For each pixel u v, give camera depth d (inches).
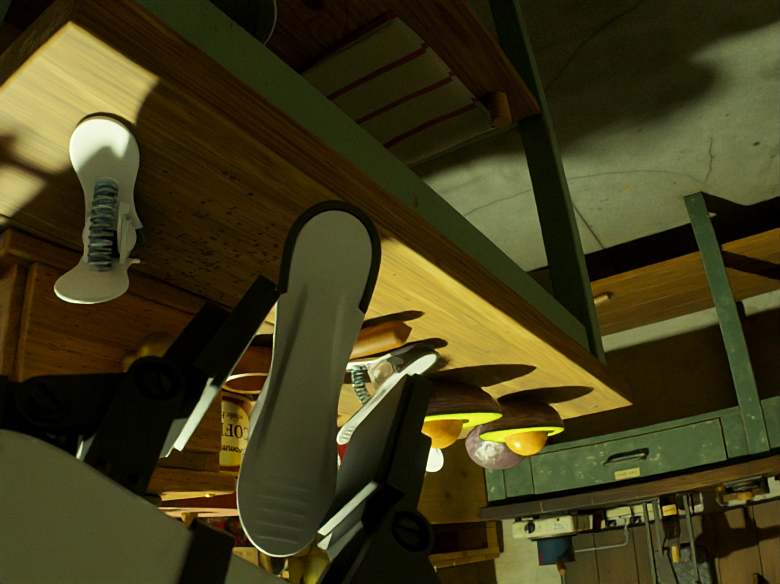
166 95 7.06
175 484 10.69
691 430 63.60
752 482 59.12
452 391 18.89
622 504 77.23
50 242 9.89
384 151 13.92
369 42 25.75
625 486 64.29
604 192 70.07
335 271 6.39
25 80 6.43
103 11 6.20
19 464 3.32
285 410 5.96
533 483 71.62
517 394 22.78
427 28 25.61
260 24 22.35
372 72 27.62
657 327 91.50
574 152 62.36
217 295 12.56
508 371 19.65
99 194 8.23
